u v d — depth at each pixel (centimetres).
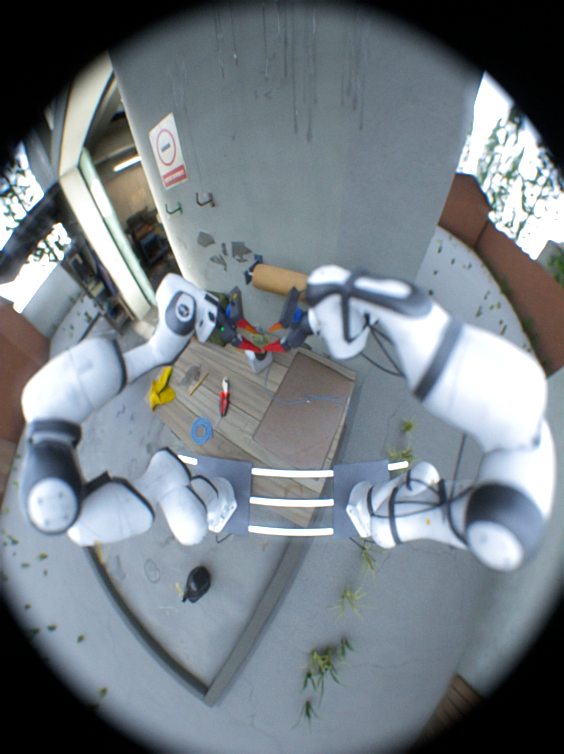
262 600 90.0
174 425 84.0
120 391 24.4
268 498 69.2
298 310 47.1
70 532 9.7
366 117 15.6
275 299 84.0
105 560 89.4
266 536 123.0
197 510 35.5
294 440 79.6
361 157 24.5
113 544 101.4
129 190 208.1
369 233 40.6
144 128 21.7
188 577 87.0
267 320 99.7
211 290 100.7
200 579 90.9
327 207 40.6
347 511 61.8
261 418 84.7
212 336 103.1
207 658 61.2
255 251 66.1
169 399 89.3
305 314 46.7
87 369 15.2
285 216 48.8
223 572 107.2
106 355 18.9
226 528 61.1
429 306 14.5
